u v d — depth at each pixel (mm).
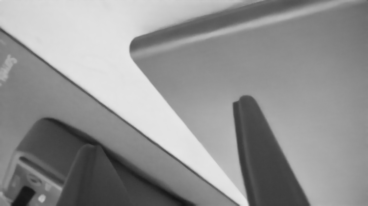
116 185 90
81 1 322
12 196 463
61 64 375
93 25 332
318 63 257
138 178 431
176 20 301
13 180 438
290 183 67
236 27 263
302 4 240
